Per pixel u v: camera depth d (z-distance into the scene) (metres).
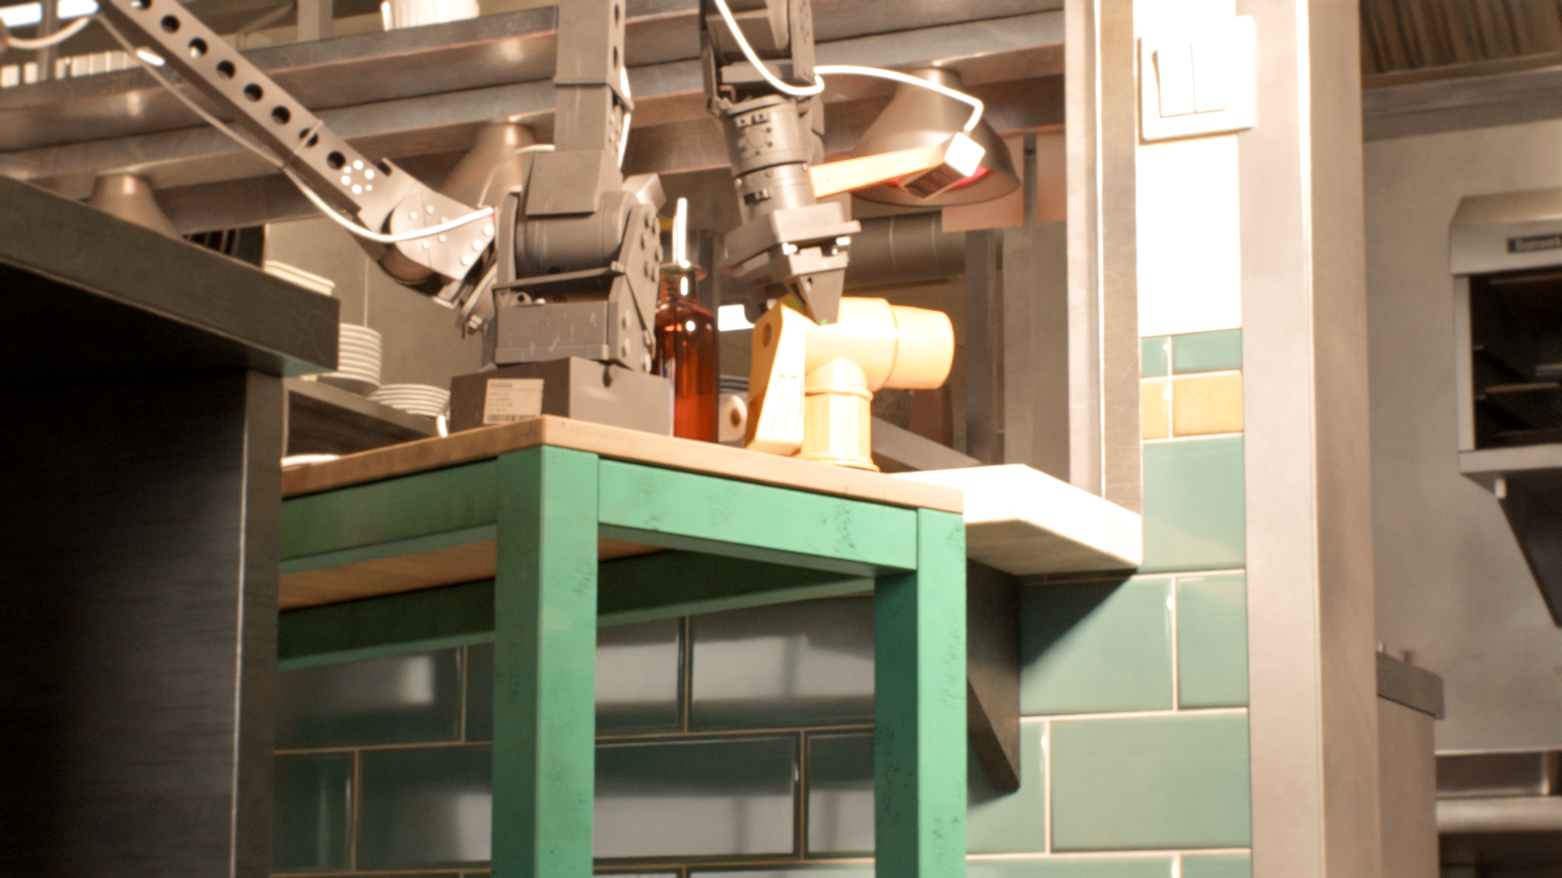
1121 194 2.663
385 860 2.851
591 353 1.996
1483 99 5.084
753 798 2.716
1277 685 2.546
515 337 2.011
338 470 1.921
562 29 2.107
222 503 1.590
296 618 2.407
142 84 3.098
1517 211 4.641
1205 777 2.560
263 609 1.590
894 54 2.907
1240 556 2.576
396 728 2.868
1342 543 2.608
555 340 2.006
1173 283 2.634
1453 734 4.966
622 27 2.131
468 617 2.270
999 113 3.055
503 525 1.811
